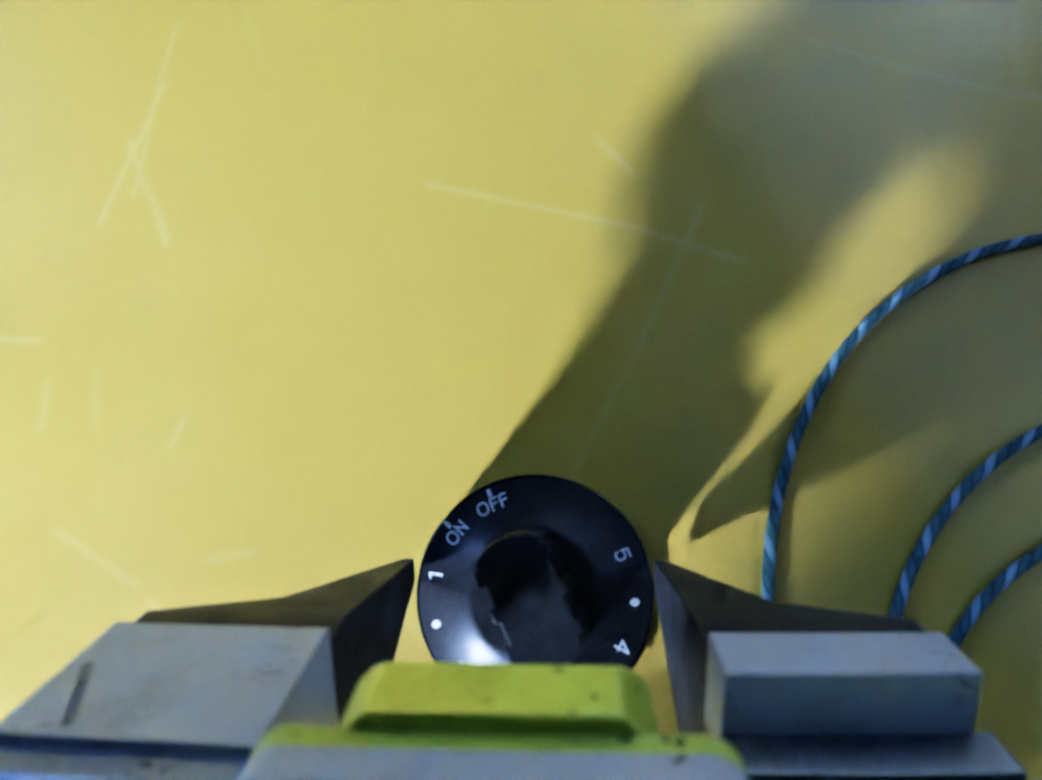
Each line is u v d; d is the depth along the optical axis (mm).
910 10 209
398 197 203
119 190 210
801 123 202
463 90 210
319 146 209
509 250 198
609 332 190
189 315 199
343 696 116
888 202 195
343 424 189
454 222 201
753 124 202
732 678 96
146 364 196
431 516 182
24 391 196
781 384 185
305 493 185
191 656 102
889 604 171
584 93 208
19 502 189
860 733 97
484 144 206
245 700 91
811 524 176
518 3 217
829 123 201
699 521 178
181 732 85
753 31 210
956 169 196
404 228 201
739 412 184
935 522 171
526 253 197
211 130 212
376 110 211
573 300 193
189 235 205
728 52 208
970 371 182
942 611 169
